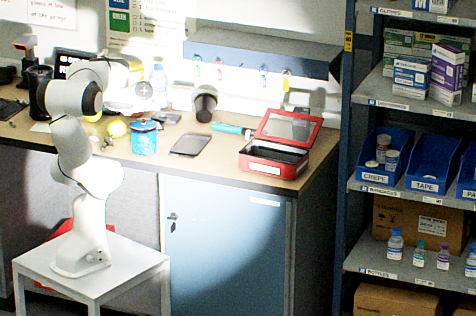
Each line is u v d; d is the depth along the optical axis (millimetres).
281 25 5056
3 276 5310
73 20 5347
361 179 4794
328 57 4889
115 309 5222
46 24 5398
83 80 4169
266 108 5182
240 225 4821
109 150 4878
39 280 4449
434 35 4691
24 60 5367
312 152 4916
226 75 5227
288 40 5042
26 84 5405
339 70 5042
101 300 4331
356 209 5327
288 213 4730
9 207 5250
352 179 4811
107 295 4352
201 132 5051
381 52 4964
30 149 4941
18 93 5352
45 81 4148
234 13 5101
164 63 5298
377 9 4475
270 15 5054
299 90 5147
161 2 5182
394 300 4981
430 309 4946
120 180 4359
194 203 4848
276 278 4866
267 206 4749
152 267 4505
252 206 4770
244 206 4781
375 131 4946
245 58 4932
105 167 4328
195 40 5013
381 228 5086
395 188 4755
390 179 4754
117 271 4462
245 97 5217
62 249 4439
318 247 5083
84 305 5520
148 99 4502
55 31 5407
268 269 4861
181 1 5151
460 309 4993
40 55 5481
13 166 5225
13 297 5427
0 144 5096
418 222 5014
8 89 5388
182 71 5286
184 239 4931
